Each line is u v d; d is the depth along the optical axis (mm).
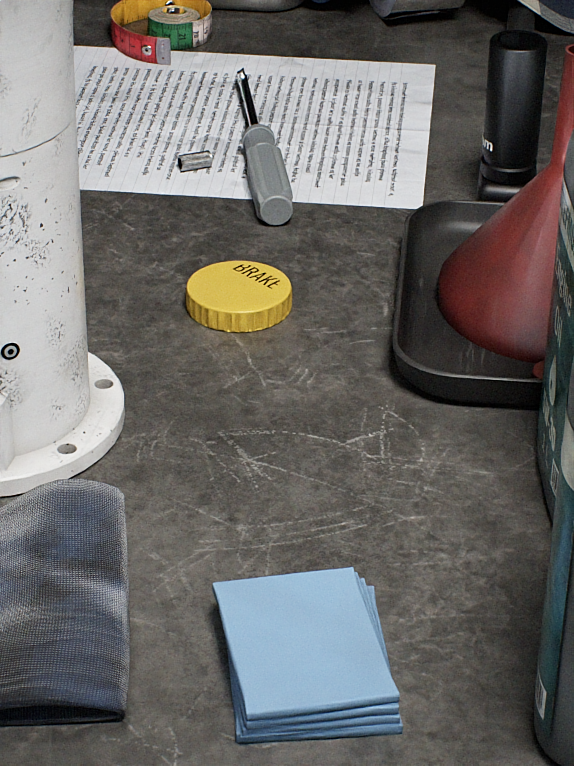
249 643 729
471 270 948
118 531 790
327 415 894
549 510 824
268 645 728
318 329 959
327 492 842
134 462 859
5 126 761
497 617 771
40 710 718
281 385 915
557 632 668
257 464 859
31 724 715
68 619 742
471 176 1106
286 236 1041
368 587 779
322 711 703
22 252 794
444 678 740
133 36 1233
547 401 824
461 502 837
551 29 1296
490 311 932
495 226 949
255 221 1056
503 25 1301
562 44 1275
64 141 791
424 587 787
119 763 698
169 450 868
